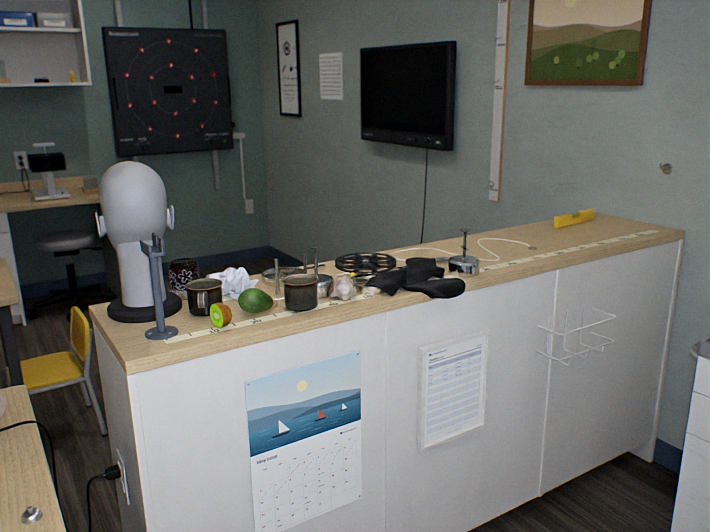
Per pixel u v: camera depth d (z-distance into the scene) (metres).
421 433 1.679
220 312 1.354
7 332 2.253
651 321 2.201
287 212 4.871
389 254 1.922
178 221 4.812
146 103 4.392
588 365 2.062
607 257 1.977
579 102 2.456
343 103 3.922
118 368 1.299
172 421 1.311
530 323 1.853
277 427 1.443
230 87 4.779
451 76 2.961
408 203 3.517
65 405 2.920
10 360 2.280
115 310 1.426
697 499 1.648
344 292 1.507
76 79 4.197
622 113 2.307
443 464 1.796
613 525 2.090
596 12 2.316
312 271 1.771
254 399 1.392
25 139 4.134
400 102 3.302
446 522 1.865
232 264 5.098
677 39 2.092
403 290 1.602
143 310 1.422
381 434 1.639
